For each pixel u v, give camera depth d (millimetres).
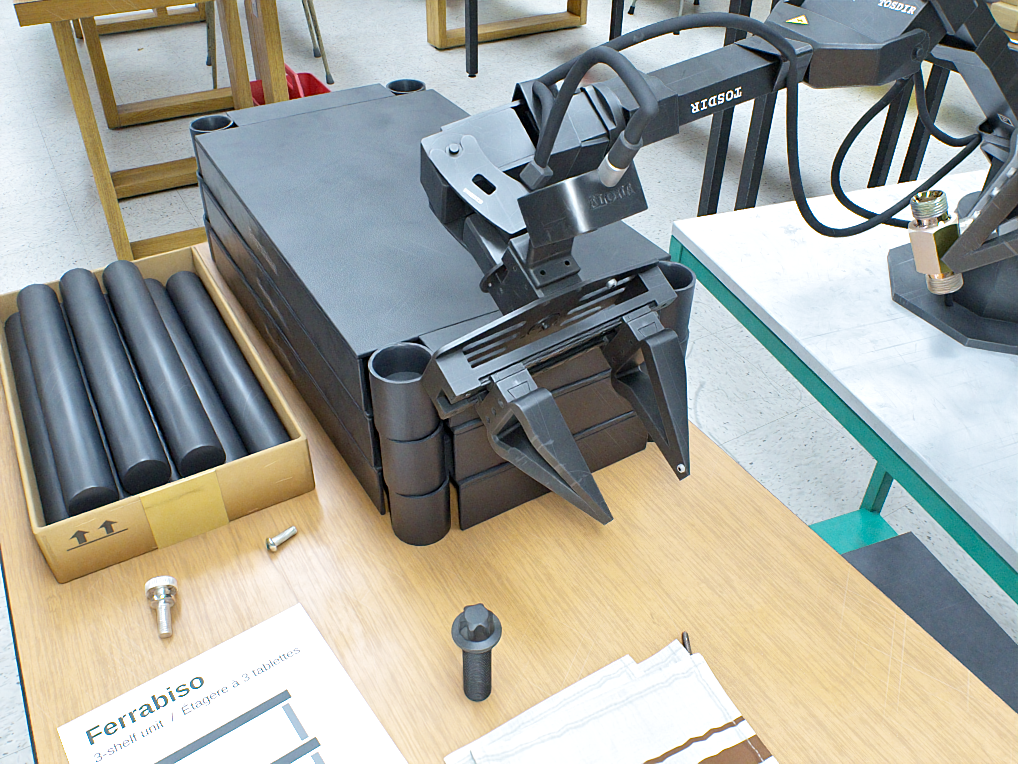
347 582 553
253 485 584
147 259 770
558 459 434
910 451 659
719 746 464
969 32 587
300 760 458
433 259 607
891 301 819
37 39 3783
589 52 405
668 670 499
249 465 573
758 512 605
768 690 495
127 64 3514
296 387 703
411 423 518
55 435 572
